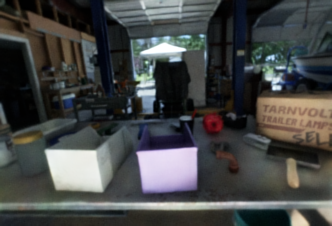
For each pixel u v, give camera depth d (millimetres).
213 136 719
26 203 389
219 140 675
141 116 4068
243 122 777
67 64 5201
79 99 2110
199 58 4567
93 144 602
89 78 6312
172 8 5361
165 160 380
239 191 387
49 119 4338
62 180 419
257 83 3530
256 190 387
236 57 3399
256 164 491
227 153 455
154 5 5035
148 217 1019
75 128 940
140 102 4364
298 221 933
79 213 508
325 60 3518
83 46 5977
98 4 3298
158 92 3155
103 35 3448
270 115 627
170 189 399
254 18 6882
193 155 380
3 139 552
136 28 7217
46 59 4362
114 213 501
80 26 7814
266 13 6386
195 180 396
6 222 1282
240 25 3253
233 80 3719
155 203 369
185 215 1018
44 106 4229
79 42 5733
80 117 4515
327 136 534
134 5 4994
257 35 7325
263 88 3547
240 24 3248
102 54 3527
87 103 2119
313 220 1155
